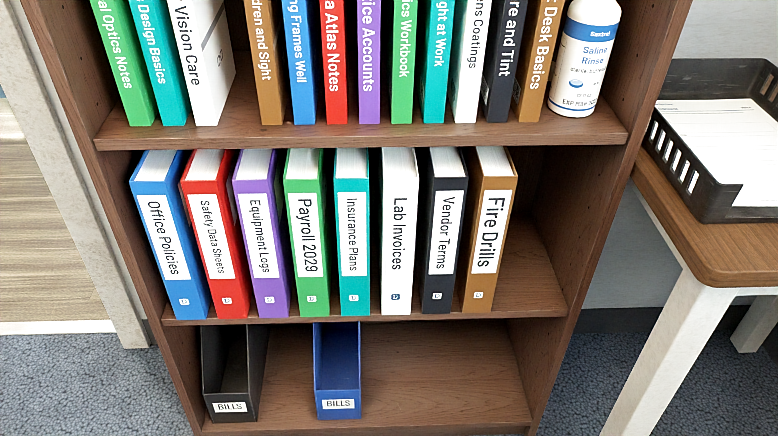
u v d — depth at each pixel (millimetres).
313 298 941
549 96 800
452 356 1349
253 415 1193
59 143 1056
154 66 701
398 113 758
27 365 1417
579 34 715
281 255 899
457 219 841
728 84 946
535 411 1198
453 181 795
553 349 1077
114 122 762
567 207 991
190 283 905
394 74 721
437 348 1366
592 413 1335
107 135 736
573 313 989
